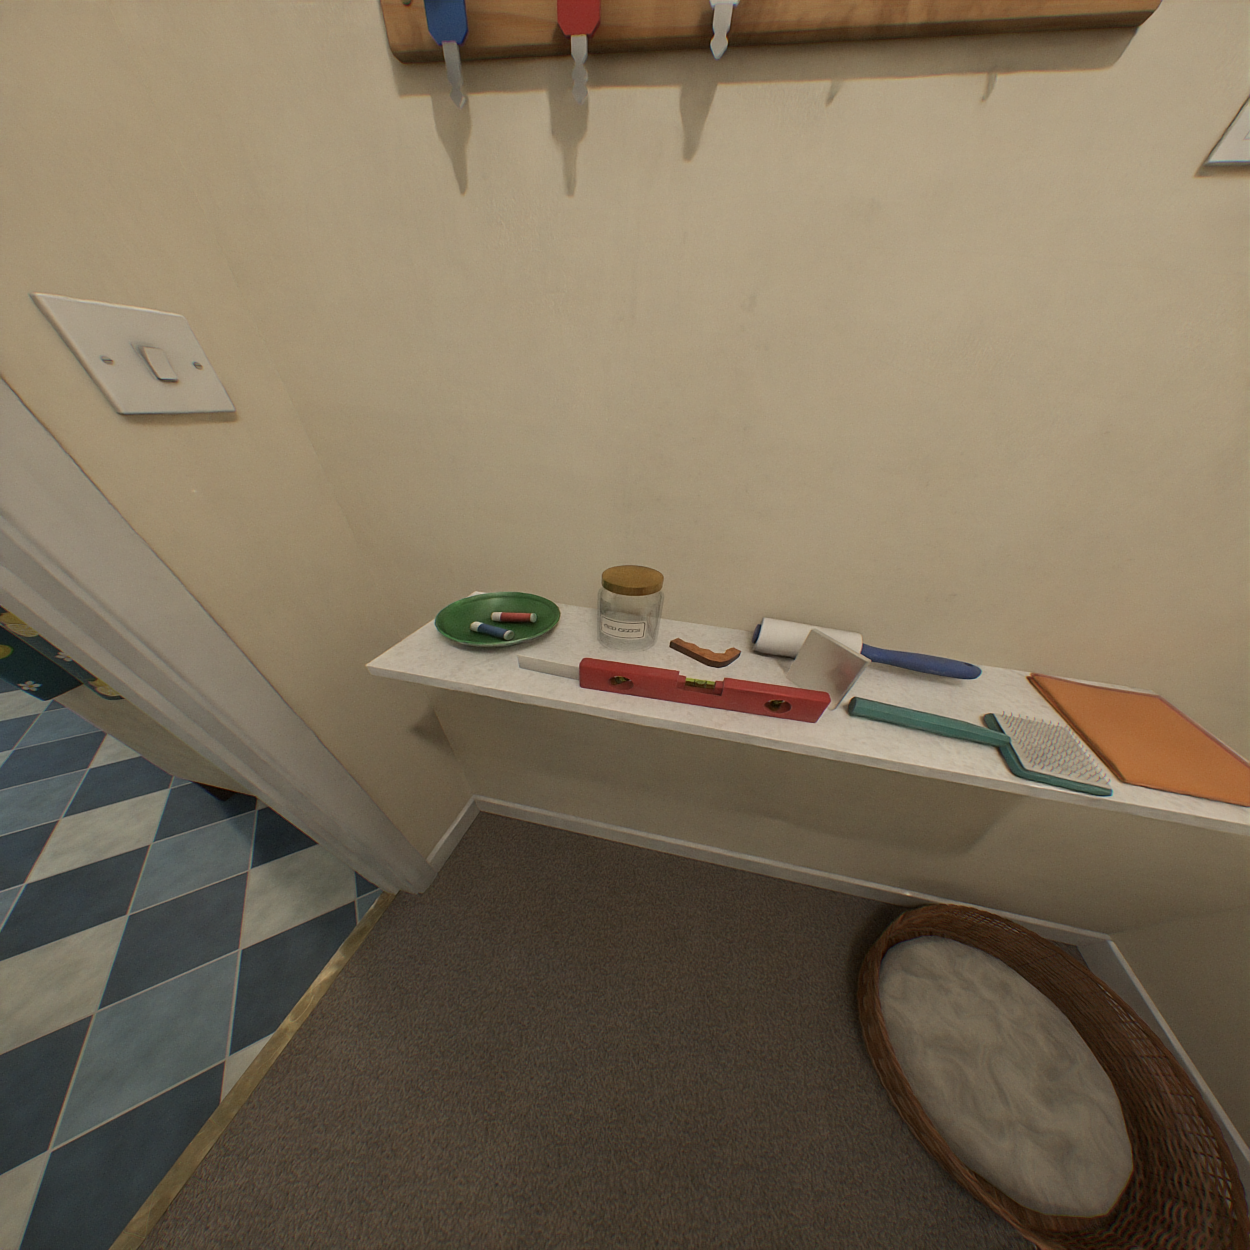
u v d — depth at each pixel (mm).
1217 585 365
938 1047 729
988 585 409
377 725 675
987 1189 629
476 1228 576
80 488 296
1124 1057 727
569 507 446
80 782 1139
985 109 225
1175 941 777
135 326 305
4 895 893
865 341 301
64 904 885
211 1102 660
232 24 260
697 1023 778
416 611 621
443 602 594
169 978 789
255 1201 584
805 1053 751
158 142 299
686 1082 710
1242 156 217
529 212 291
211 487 381
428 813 899
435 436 422
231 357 371
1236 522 330
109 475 317
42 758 1199
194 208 325
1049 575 390
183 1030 729
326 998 778
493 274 320
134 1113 646
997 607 423
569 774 894
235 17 258
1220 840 600
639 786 864
